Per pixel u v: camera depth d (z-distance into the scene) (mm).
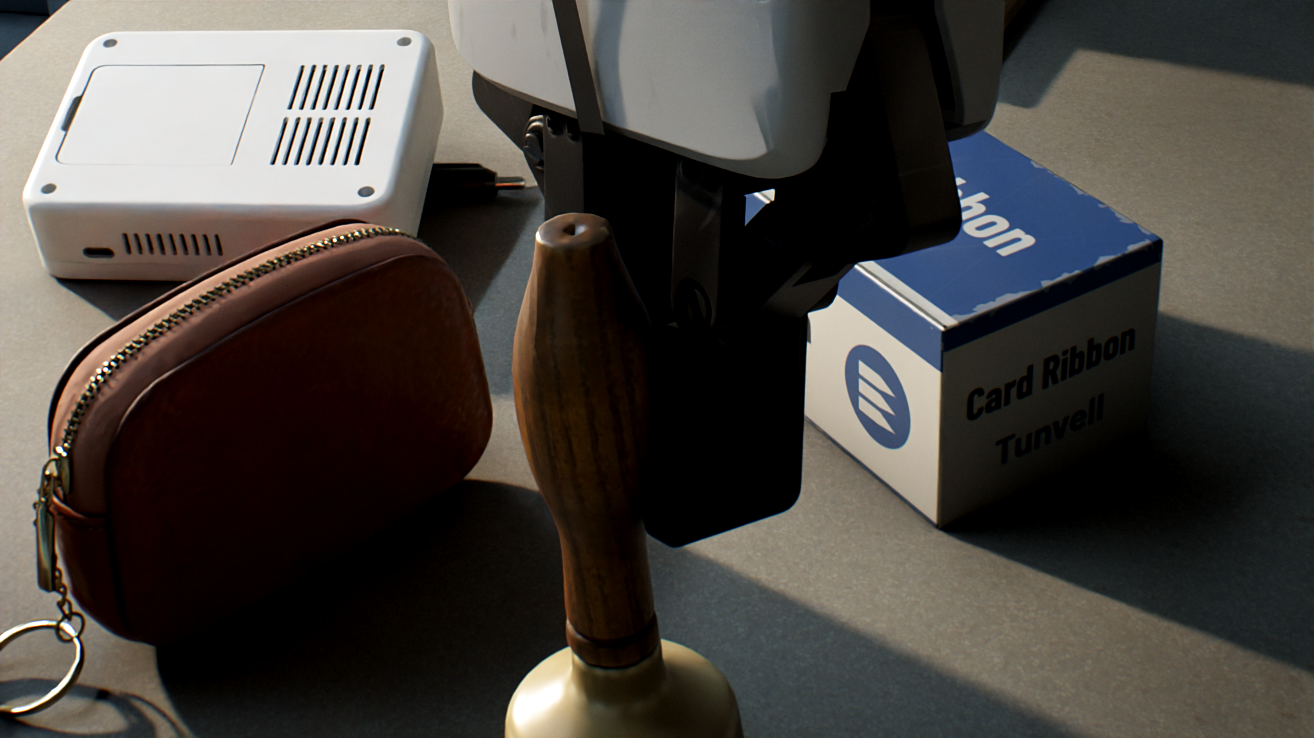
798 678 475
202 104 667
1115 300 525
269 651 490
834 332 540
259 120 659
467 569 516
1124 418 543
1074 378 527
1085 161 686
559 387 351
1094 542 512
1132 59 751
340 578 515
